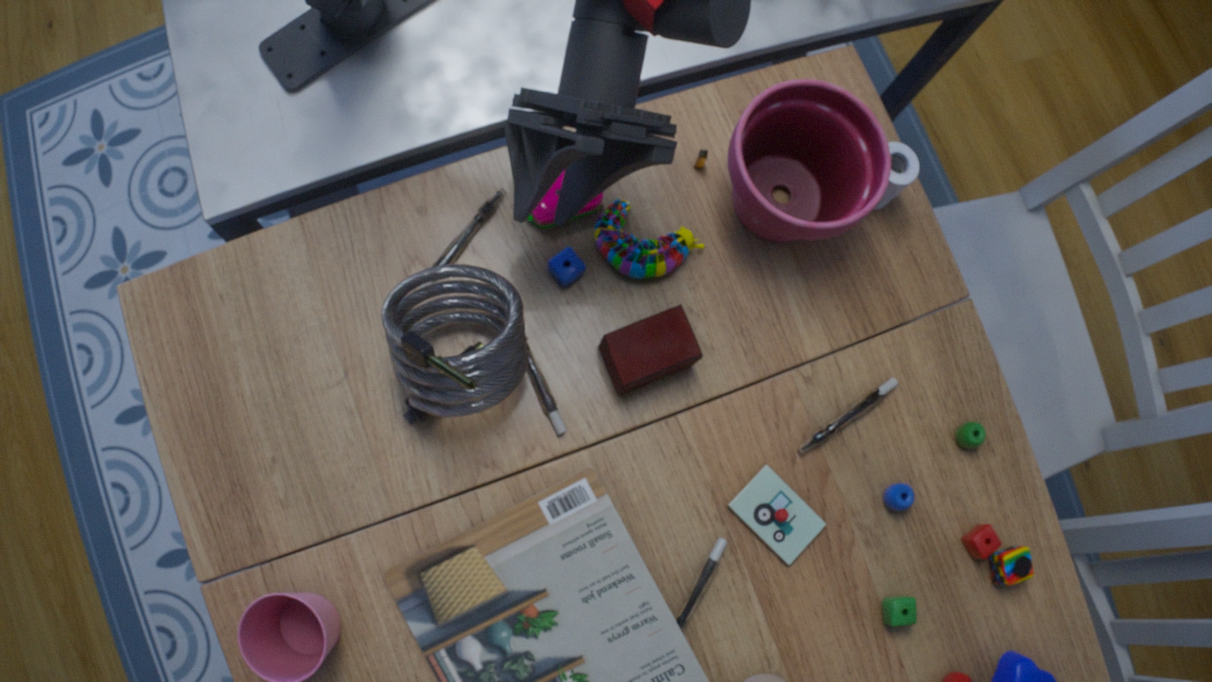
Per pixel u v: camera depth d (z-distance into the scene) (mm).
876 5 929
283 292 808
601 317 833
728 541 802
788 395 836
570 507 779
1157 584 1605
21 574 1394
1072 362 1191
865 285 867
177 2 850
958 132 1761
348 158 832
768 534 799
